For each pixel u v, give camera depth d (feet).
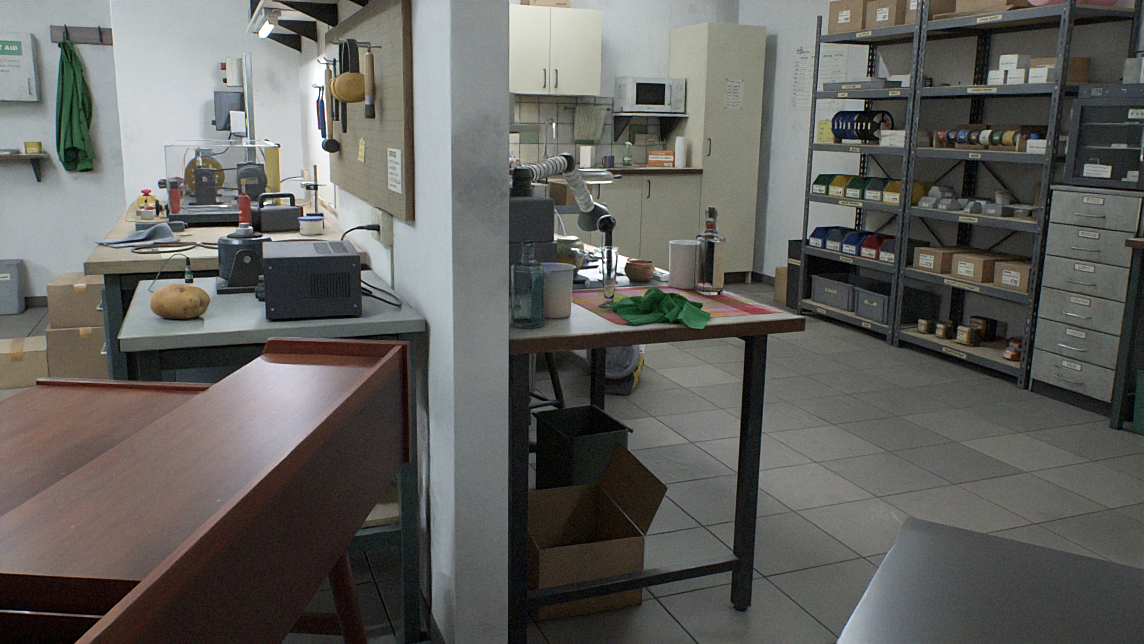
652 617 7.524
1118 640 1.622
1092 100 12.953
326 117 9.689
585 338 6.403
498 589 6.459
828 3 20.481
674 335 6.667
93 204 19.204
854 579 8.210
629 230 21.771
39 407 5.059
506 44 5.728
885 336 17.752
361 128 8.397
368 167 8.161
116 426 4.771
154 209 11.757
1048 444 11.813
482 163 5.819
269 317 6.296
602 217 8.336
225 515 2.990
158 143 13.823
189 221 10.464
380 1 7.165
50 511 3.162
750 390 7.222
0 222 18.643
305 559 3.756
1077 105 13.180
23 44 17.818
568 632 7.286
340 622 5.474
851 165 20.073
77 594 2.729
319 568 3.933
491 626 6.496
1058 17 14.426
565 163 8.477
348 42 7.535
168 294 6.262
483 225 5.901
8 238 18.750
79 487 3.369
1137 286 12.020
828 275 19.598
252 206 10.113
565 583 7.446
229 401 4.414
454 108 5.685
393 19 6.731
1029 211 14.841
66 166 18.705
